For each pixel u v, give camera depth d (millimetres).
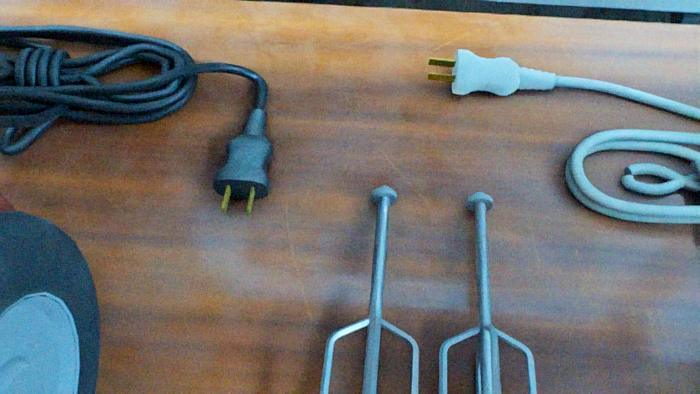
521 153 392
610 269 353
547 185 381
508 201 375
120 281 350
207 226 367
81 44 438
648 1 561
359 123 404
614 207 360
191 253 358
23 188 380
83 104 387
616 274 352
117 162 389
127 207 373
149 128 402
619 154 392
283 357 328
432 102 412
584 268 353
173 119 406
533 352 330
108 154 392
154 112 400
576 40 439
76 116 396
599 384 321
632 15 626
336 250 359
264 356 329
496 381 278
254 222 368
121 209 372
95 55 416
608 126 402
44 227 250
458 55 407
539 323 337
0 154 392
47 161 389
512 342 311
